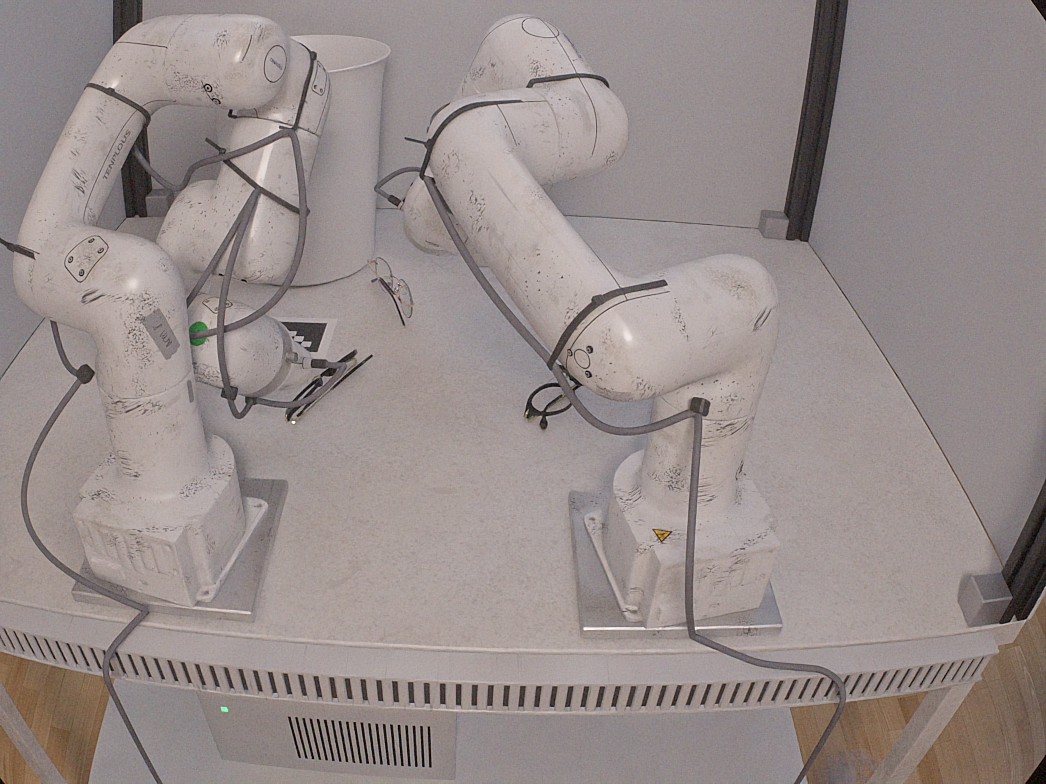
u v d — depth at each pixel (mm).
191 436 663
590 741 1268
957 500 856
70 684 1496
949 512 839
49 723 1399
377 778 1188
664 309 548
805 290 1242
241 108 644
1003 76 747
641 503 700
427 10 1218
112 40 1170
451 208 638
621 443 915
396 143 1336
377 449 884
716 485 666
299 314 1101
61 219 614
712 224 1419
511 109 629
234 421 907
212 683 664
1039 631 1715
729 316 572
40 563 706
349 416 927
